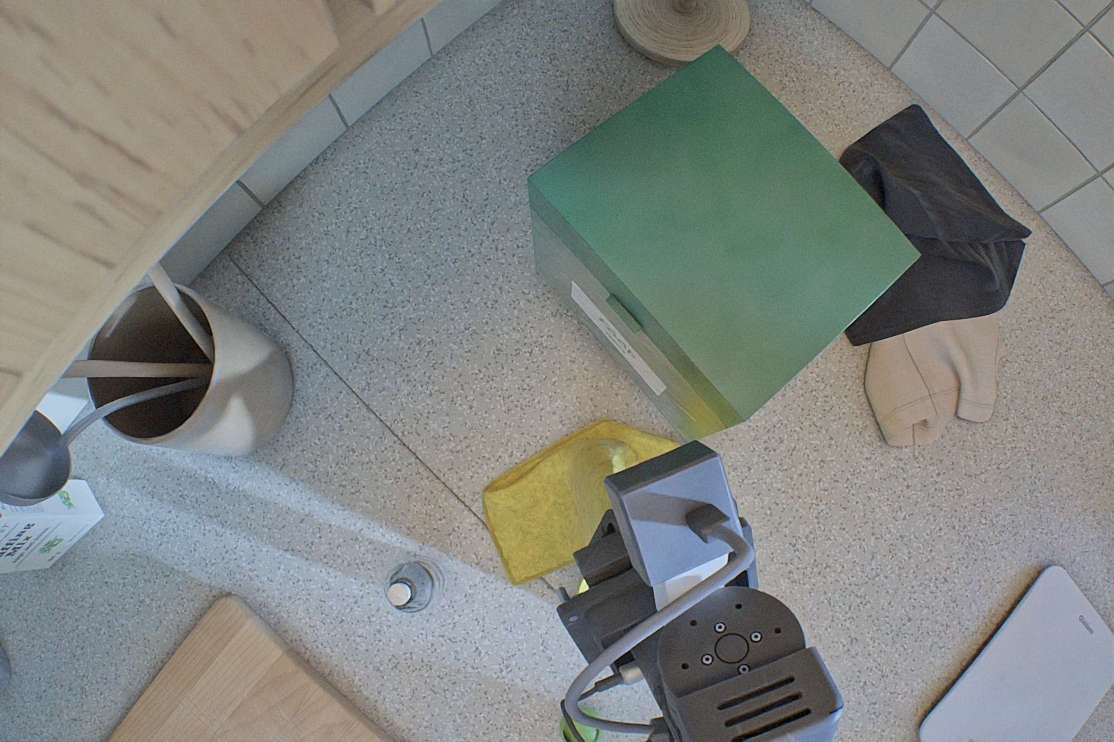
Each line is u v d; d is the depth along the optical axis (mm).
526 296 616
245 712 534
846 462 599
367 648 567
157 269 427
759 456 599
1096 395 614
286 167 604
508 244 623
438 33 626
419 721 558
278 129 129
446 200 629
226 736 529
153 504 580
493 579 579
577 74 651
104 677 553
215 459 589
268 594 572
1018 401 611
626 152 436
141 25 63
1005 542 590
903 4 573
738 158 437
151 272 421
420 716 559
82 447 586
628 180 433
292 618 569
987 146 632
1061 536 591
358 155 634
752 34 664
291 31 83
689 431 557
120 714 547
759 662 247
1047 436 606
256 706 535
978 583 584
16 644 553
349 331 608
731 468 597
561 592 353
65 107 62
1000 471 600
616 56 656
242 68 81
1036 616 561
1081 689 550
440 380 603
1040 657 555
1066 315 626
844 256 429
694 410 495
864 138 645
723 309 422
